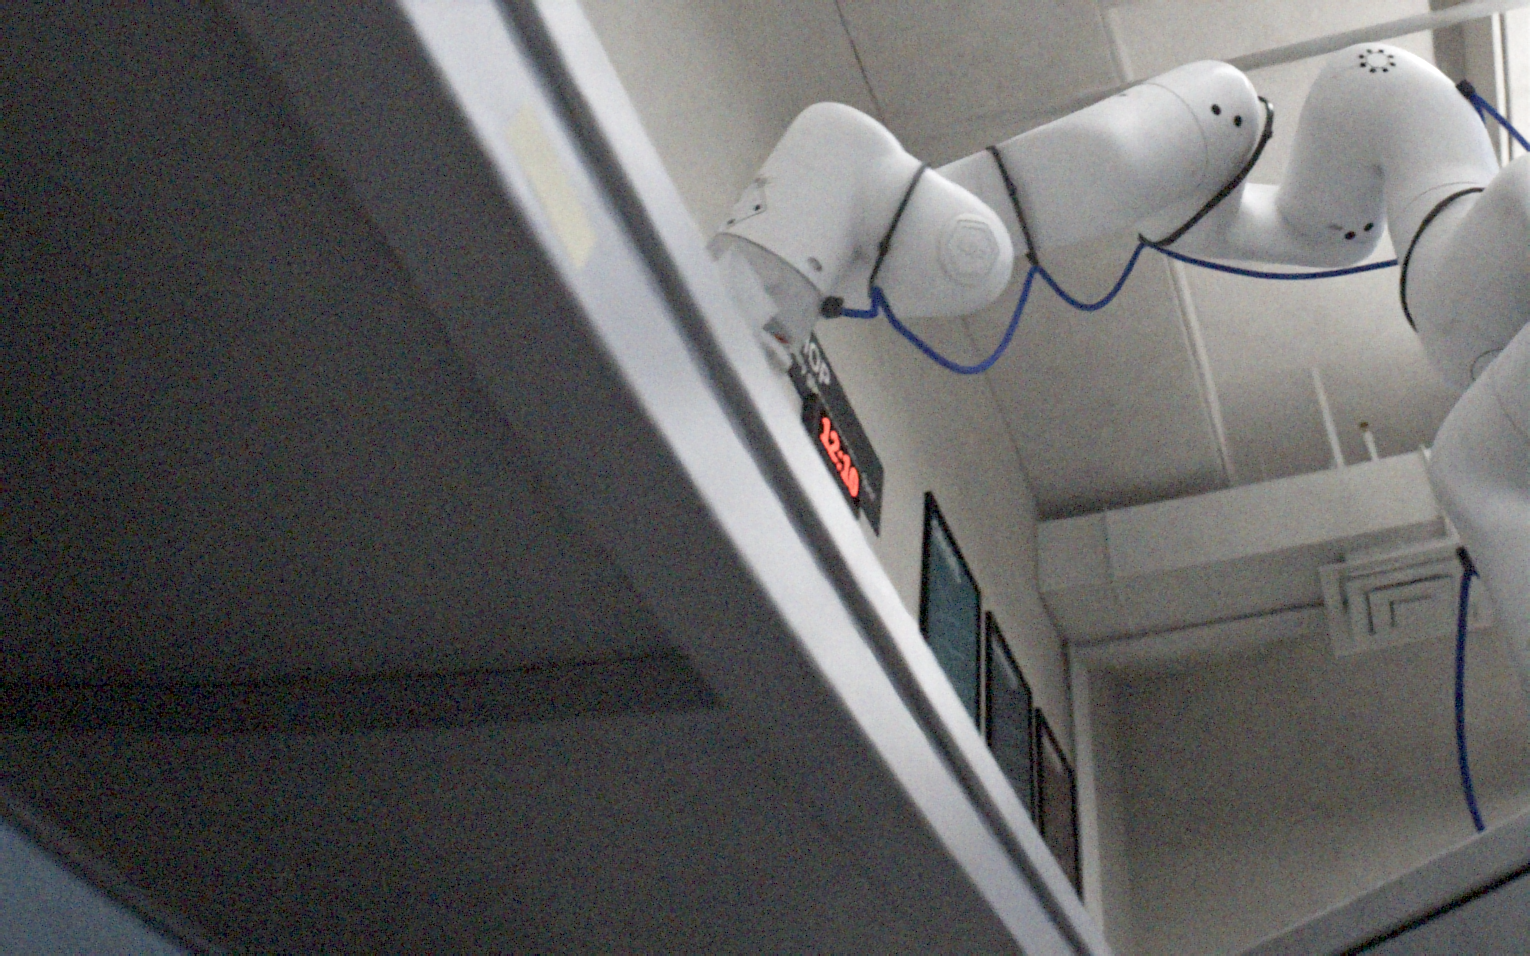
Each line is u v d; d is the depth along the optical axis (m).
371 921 0.740
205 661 0.562
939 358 0.742
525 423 0.384
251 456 0.471
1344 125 0.880
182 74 0.374
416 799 0.628
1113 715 5.345
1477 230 0.722
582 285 0.361
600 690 0.526
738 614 0.437
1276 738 5.110
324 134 0.326
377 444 0.464
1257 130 0.902
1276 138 4.376
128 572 0.523
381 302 0.423
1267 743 5.102
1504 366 0.647
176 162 0.392
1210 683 5.411
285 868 0.701
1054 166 0.840
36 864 0.162
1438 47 4.178
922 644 0.563
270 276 0.418
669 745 0.523
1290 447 5.229
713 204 2.426
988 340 4.376
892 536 2.992
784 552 0.455
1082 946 0.714
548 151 0.361
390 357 0.438
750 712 0.474
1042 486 4.794
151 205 0.402
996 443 4.386
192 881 0.733
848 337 3.050
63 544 0.515
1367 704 5.121
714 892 0.677
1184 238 0.924
